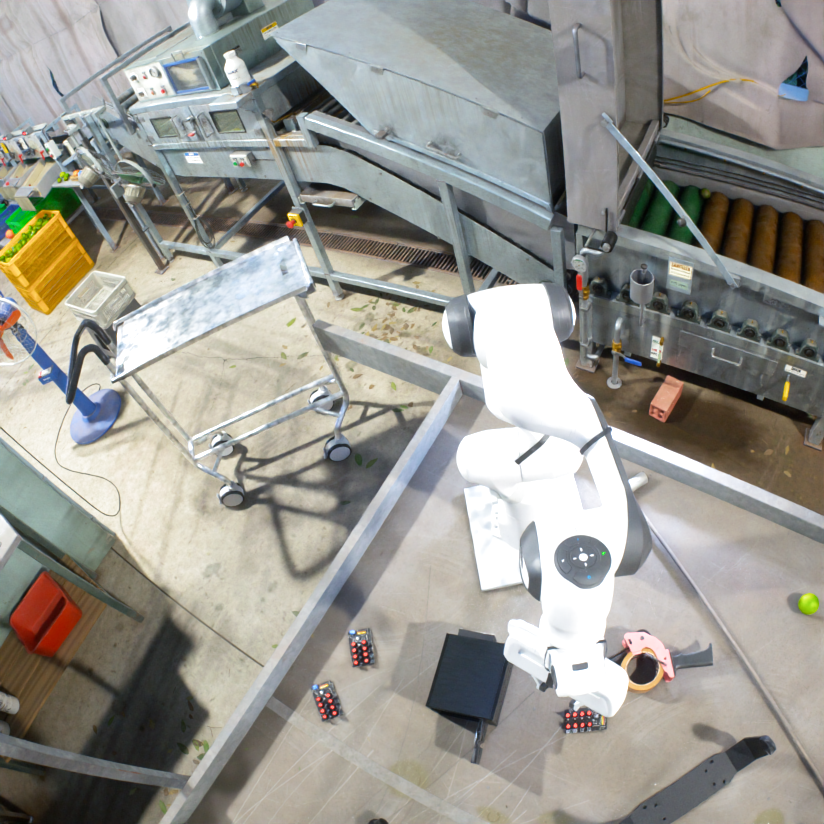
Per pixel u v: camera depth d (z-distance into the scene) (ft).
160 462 9.399
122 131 9.727
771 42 6.417
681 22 7.160
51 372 9.084
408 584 4.731
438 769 3.781
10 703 6.167
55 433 10.646
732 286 5.561
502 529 4.563
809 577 3.766
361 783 3.833
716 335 6.403
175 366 10.720
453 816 3.533
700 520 4.356
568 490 4.798
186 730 6.606
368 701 4.222
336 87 6.619
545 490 4.080
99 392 10.773
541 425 2.609
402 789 3.741
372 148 7.080
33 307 13.895
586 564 2.076
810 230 6.523
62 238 13.159
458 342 3.037
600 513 2.421
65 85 17.188
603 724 3.657
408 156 6.898
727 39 6.876
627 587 4.231
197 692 6.906
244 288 6.516
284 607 7.383
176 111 8.298
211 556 8.099
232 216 13.520
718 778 3.136
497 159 6.385
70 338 12.507
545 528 2.390
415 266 10.606
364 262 11.037
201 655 7.217
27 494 7.023
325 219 12.295
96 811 6.042
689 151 7.212
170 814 3.699
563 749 3.644
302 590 7.470
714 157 6.936
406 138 6.824
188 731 6.593
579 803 3.366
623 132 7.296
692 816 3.049
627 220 6.810
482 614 4.428
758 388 6.607
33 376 12.108
